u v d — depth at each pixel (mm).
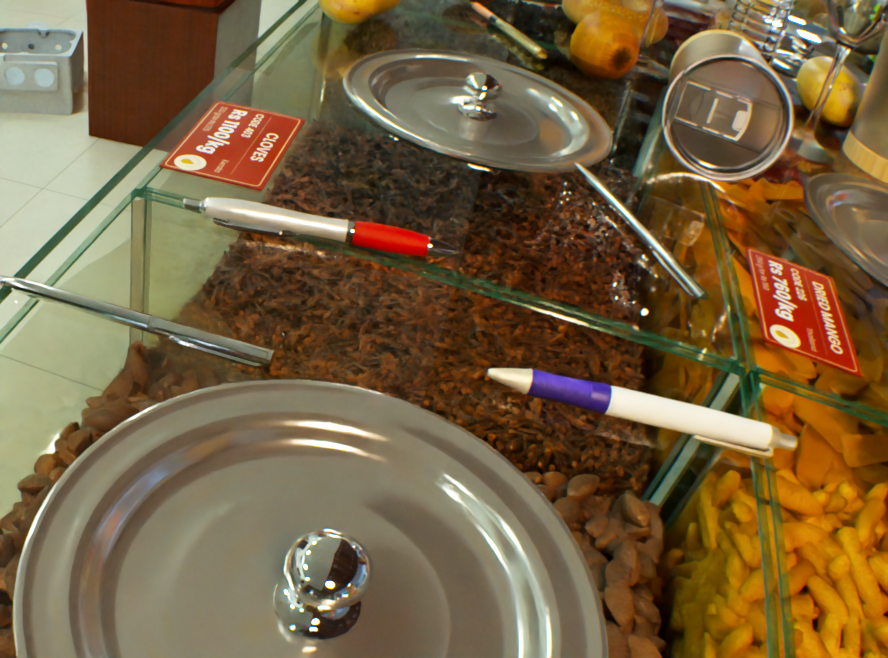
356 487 293
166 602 256
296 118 496
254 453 304
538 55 607
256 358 324
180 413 306
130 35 2137
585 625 237
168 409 306
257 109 504
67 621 239
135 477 284
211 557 269
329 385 317
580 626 237
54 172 2229
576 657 229
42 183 2184
